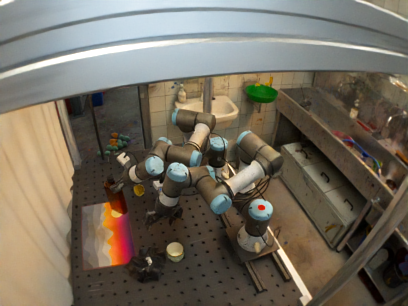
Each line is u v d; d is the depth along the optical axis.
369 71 0.117
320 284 1.660
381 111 1.753
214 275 0.909
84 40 0.076
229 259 0.970
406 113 1.493
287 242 2.027
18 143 0.676
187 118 1.028
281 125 2.840
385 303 1.383
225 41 0.085
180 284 0.873
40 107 0.912
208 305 0.802
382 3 1.431
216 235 1.070
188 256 0.980
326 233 1.967
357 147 1.997
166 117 2.344
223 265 0.947
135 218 1.130
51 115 1.098
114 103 4.087
